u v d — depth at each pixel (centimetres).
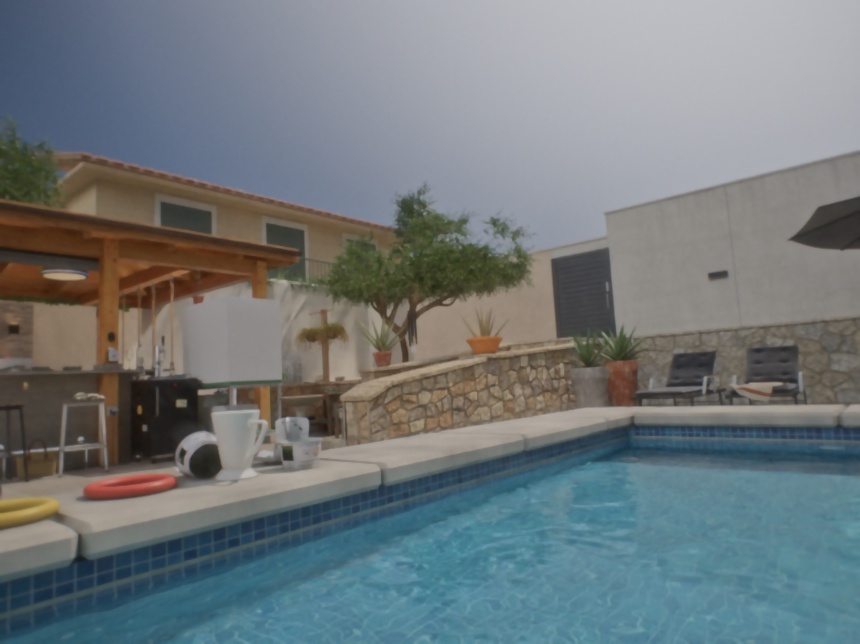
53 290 844.6
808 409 196.1
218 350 562.8
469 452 142.7
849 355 811.8
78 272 688.2
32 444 518.9
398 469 123.1
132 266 823.0
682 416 210.7
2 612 71.2
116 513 83.9
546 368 773.7
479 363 656.7
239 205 1392.5
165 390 549.8
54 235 538.7
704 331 937.4
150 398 539.4
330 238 1629.2
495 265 935.5
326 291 1214.2
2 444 502.1
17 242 515.5
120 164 1150.1
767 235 911.3
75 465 543.1
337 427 572.4
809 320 842.8
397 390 547.0
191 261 639.5
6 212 489.5
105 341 562.3
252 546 98.0
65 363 827.7
